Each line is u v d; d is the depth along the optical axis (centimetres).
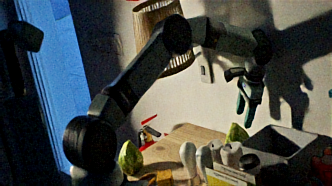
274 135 213.9
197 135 251.3
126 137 315.0
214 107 247.3
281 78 211.8
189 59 226.6
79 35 323.6
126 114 181.4
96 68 319.2
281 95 214.3
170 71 222.9
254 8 212.4
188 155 210.1
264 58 206.2
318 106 202.0
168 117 277.2
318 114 203.0
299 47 201.0
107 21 295.9
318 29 192.6
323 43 192.6
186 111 264.2
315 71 198.6
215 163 199.4
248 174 187.2
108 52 302.1
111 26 294.2
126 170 234.5
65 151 177.7
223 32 197.9
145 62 184.3
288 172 193.3
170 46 187.7
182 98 263.7
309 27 195.2
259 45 203.7
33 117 169.4
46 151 170.7
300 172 195.2
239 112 222.7
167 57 187.9
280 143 212.6
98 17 301.8
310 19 193.9
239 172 190.5
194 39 193.1
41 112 168.2
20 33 165.5
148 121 270.0
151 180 226.3
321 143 205.8
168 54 188.1
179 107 267.6
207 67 240.8
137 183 185.1
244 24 218.8
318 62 196.5
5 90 439.7
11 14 421.1
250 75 210.4
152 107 285.8
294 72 206.1
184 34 190.1
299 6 196.0
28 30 166.4
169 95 271.2
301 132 203.6
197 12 238.2
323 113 201.1
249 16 215.6
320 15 190.3
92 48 314.2
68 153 176.8
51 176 173.1
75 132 174.2
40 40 168.7
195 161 211.8
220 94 241.6
